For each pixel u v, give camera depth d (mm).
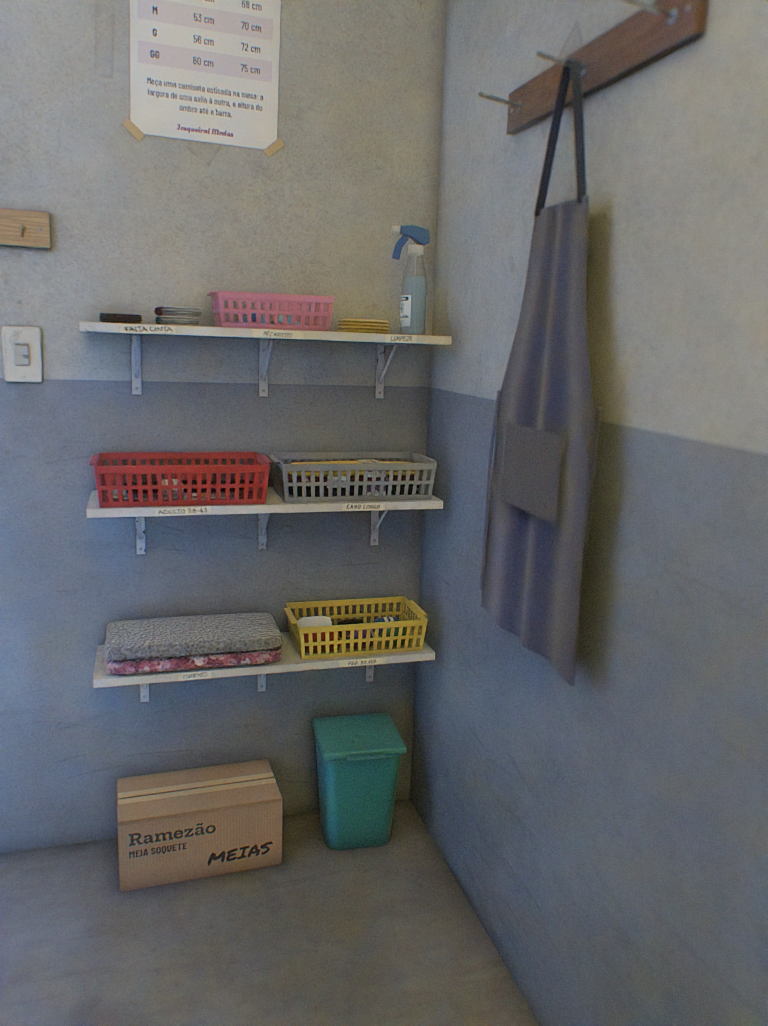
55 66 1590
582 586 1287
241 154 1721
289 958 1601
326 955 1612
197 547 1868
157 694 1913
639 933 1158
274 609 1953
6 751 1839
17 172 1609
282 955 1608
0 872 1820
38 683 1828
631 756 1167
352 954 1617
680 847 1064
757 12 898
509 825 1570
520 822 1523
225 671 1740
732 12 935
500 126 1535
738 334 938
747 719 939
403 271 1873
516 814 1539
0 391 1682
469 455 1718
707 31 976
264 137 1725
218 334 1591
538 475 1305
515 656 1527
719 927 994
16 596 1775
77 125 1622
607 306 1199
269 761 2033
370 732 1968
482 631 1674
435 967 1592
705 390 995
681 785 1059
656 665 1105
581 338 1185
